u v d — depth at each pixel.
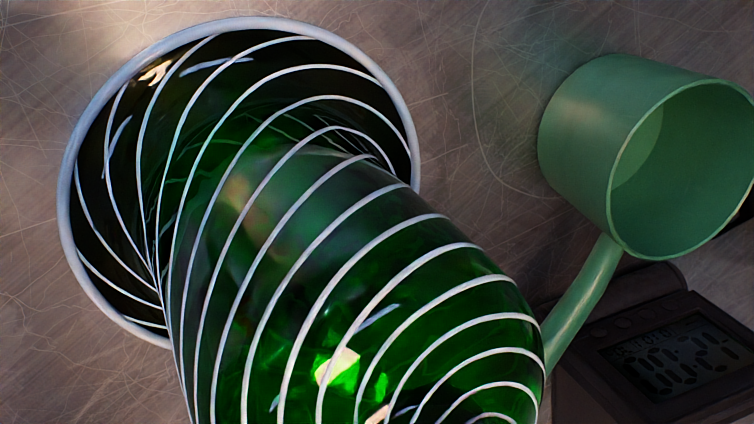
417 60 0.319
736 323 0.376
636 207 0.373
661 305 0.394
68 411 0.321
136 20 0.270
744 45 0.387
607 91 0.325
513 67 0.339
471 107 0.339
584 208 0.336
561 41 0.343
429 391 0.178
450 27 0.319
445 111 0.334
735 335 0.369
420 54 0.319
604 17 0.347
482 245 0.373
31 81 0.265
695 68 0.381
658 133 0.384
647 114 0.302
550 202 0.379
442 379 0.179
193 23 0.278
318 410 0.172
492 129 0.348
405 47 0.315
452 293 0.181
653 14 0.357
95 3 0.263
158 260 0.249
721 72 0.388
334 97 0.297
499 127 0.349
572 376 0.375
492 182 0.360
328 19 0.298
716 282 0.453
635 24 0.356
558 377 0.393
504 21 0.328
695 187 0.363
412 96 0.325
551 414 0.443
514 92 0.345
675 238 0.351
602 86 0.330
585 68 0.347
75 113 0.275
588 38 0.348
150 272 0.283
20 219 0.282
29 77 0.264
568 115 0.337
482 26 0.325
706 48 0.378
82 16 0.263
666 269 0.408
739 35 0.383
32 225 0.285
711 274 0.449
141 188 0.274
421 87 0.325
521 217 0.375
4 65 0.260
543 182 0.372
